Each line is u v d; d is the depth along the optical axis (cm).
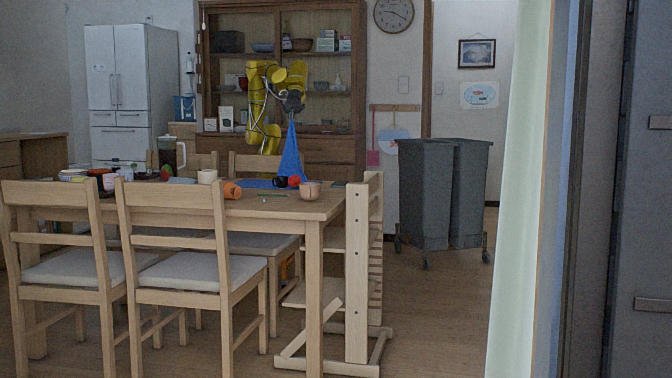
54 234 230.1
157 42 646.9
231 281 231.2
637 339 55.7
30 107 479.2
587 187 57.9
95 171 268.1
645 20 51.7
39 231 442.6
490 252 450.0
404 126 467.8
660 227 53.9
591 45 56.0
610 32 55.4
